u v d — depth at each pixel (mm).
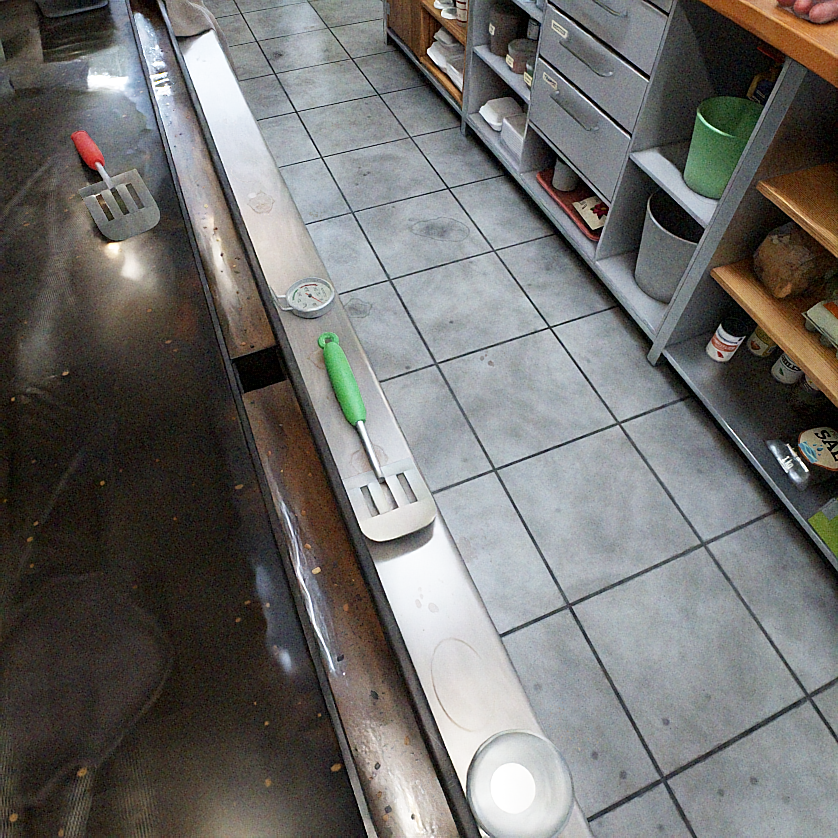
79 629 454
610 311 1911
